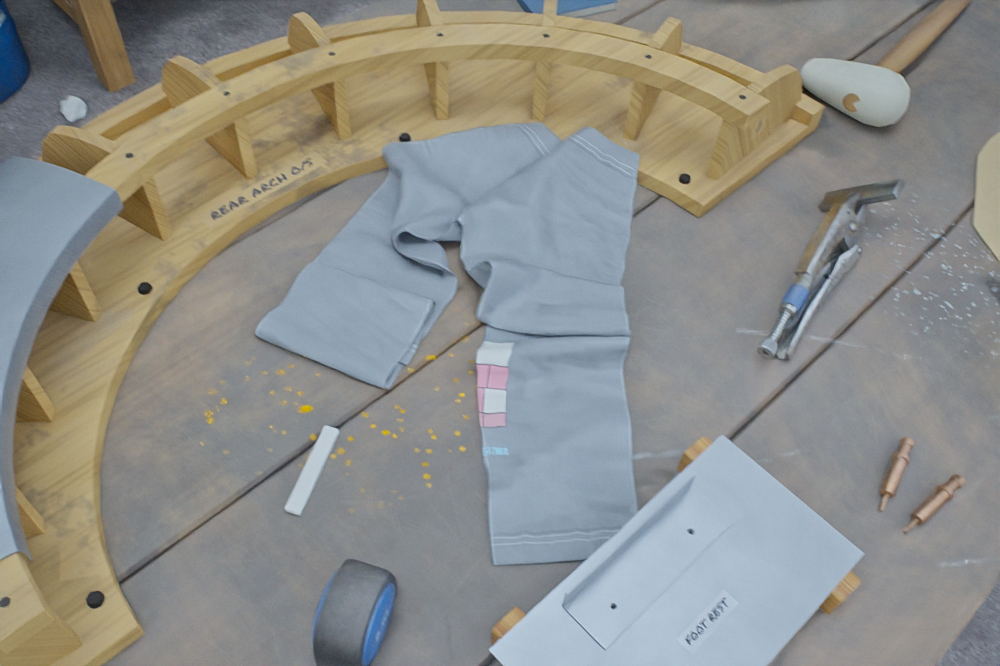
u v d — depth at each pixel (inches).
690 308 31.39
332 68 31.81
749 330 30.92
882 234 33.92
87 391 27.54
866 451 28.27
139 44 92.61
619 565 24.33
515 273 30.21
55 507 25.23
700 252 32.96
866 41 41.22
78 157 30.25
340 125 34.06
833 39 41.18
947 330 31.30
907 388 29.76
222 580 24.95
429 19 33.64
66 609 23.53
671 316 31.14
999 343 31.05
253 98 30.71
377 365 28.79
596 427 27.82
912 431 28.77
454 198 32.95
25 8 95.76
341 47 32.38
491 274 29.56
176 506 26.19
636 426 28.48
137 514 25.99
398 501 26.62
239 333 29.95
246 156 32.34
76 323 29.04
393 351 29.35
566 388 29.05
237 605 24.55
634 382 29.46
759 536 25.08
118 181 27.98
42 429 26.68
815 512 26.94
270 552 25.50
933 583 25.72
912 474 27.84
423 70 37.35
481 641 24.27
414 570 25.38
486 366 28.98
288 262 31.85
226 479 26.78
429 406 28.60
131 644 23.78
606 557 23.48
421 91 36.55
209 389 28.61
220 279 31.27
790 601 23.99
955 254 33.48
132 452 27.17
